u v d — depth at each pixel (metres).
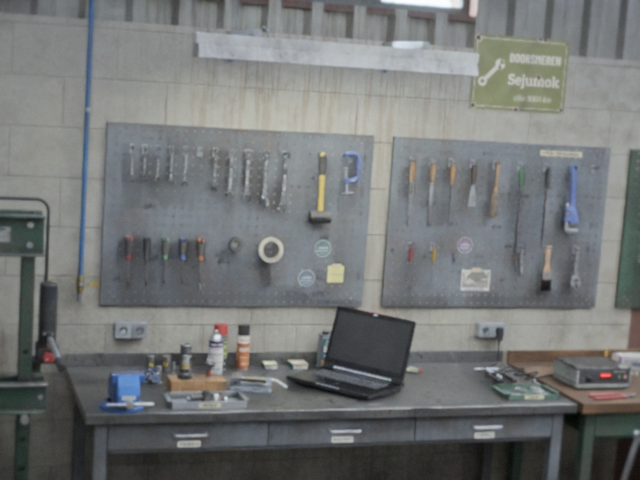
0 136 5.098
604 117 5.936
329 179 5.540
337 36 5.501
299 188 5.504
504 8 5.724
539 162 5.845
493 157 5.768
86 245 5.275
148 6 5.217
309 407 4.898
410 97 5.618
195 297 5.436
